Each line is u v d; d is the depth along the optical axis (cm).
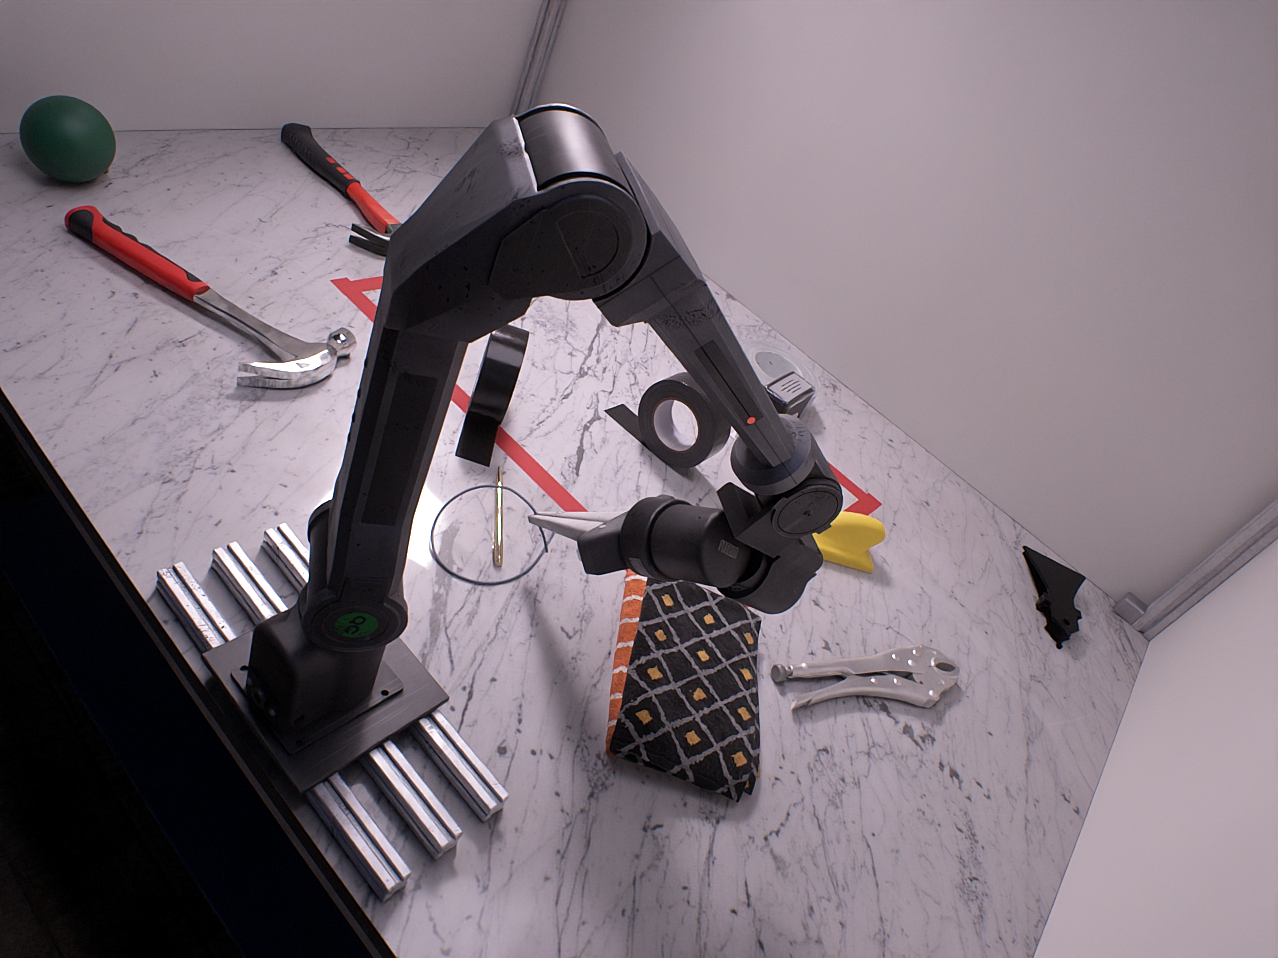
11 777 124.0
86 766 129.2
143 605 62.5
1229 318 97.6
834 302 129.1
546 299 116.5
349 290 100.4
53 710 133.2
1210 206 95.5
